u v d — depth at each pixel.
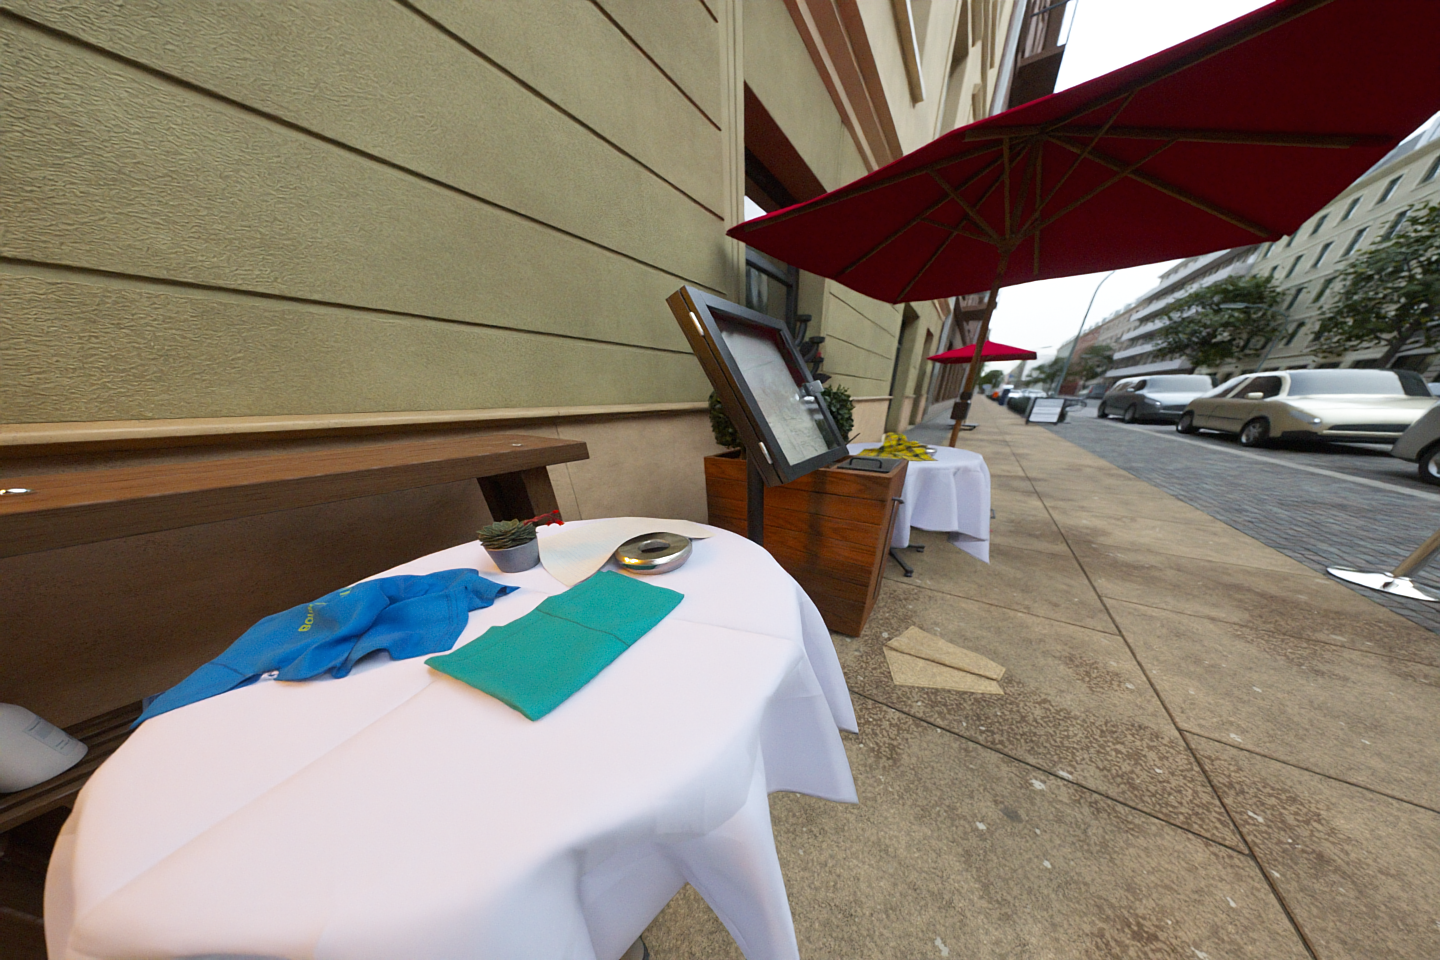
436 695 0.306
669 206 1.338
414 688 0.313
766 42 1.550
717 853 0.262
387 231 0.761
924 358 8.417
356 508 0.808
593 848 0.228
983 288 2.427
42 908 0.434
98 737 0.501
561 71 0.950
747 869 0.263
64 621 0.561
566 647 0.354
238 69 0.581
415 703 0.298
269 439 0.672
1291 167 1.225
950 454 1.502
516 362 1.033
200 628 0.670
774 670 0.329
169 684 0.657
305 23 0.621
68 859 0.240
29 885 0.438
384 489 0.559
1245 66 0.949
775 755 0.428
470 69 0.806
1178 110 1.156
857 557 1.049
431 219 0.813
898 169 1.295
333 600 0.407
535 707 0.281
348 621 0.365
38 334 0.507
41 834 0.507
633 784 0.232
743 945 0.348
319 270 0.699
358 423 0.747
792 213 1.549
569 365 1.167
